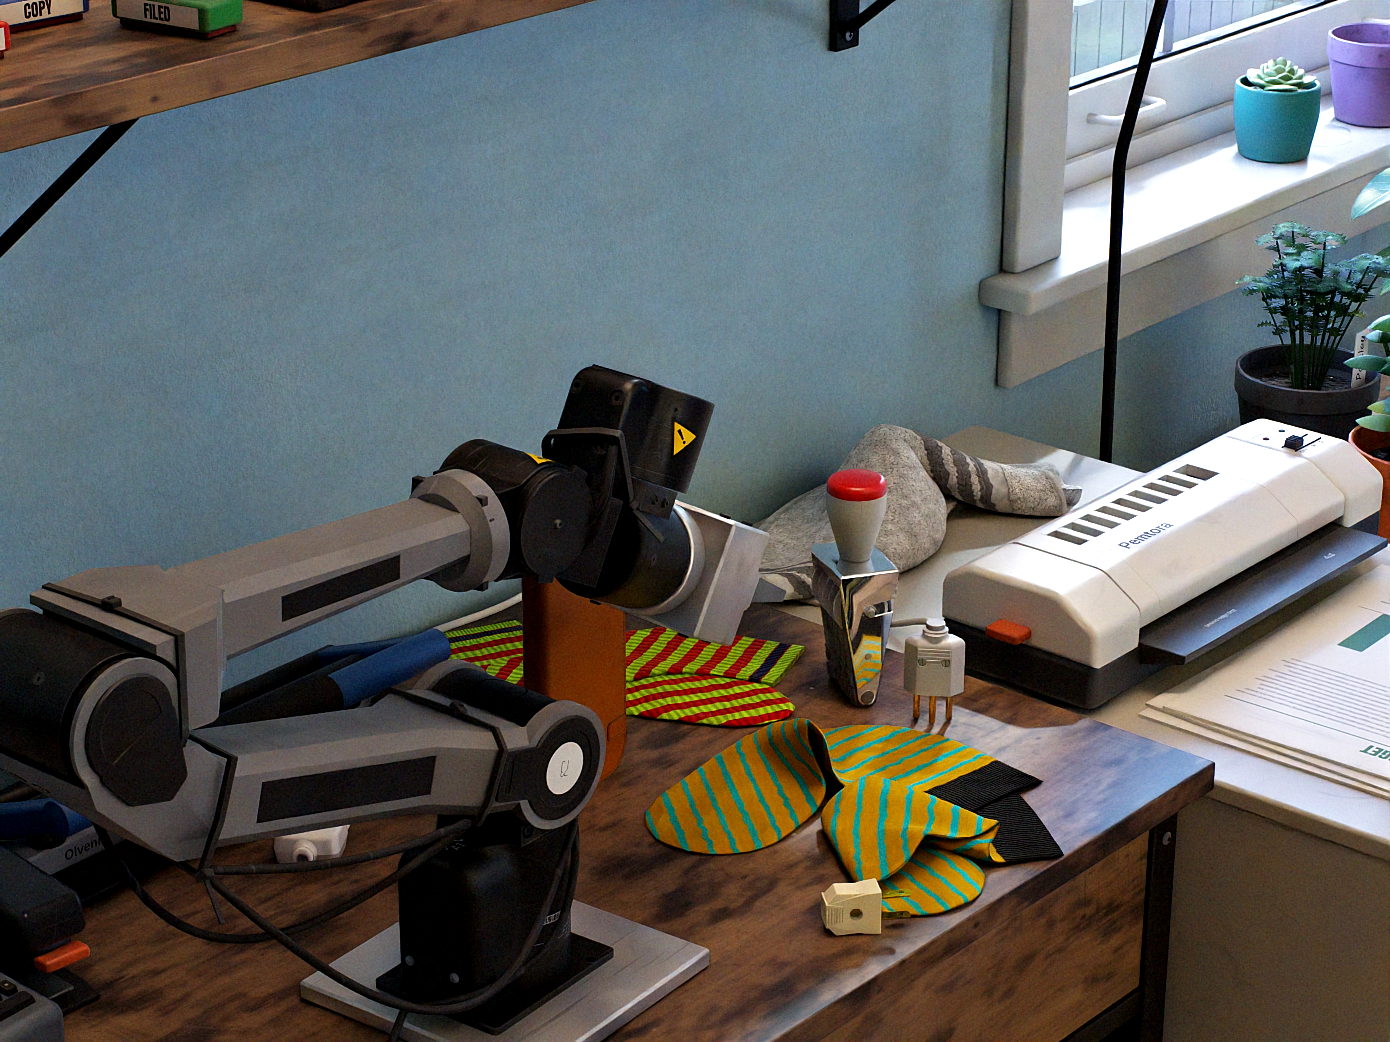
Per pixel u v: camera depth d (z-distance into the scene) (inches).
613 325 81.81
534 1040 60.42
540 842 60.85
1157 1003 74.76
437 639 70.80
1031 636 76.42
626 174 80.70
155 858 67.34
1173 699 76.38
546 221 78.85
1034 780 71.11
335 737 56.63
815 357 88.81
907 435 86.71
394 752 57.29
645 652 77.13
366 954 63.35
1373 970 71.74
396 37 61.44
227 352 71.79
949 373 94.07
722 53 82.37
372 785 57.04
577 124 78.81
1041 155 93.71
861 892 64.66
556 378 80.64
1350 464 84.23
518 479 58.63
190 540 72.39
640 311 82.50
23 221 62.96
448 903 60.27
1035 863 67.78
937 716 74.31
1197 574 78.39
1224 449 84.32
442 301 76.73
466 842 60.62
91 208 67.74
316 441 74.67
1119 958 72.93
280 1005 62.36
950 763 71.88
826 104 86.26
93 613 52.26
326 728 57.07
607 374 60.85
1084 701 75.93
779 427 88.36
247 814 54.71
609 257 81.01
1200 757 72.41
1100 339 98.97
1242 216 101.18
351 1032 61.45
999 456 91.81
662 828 68.97
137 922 65.33
